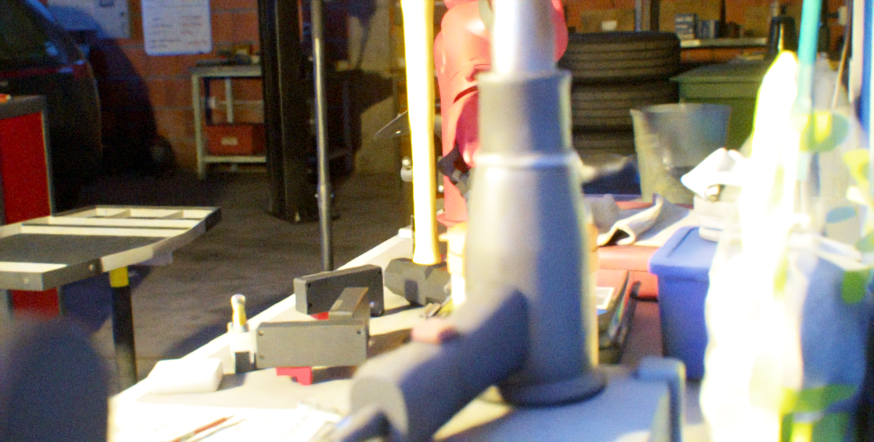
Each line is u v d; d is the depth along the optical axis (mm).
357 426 568
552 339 667
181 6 9554
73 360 292
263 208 7806
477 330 634
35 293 4241
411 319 1421
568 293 668
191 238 2894
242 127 8931
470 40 1545
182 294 5516
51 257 2742
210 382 1177
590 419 645
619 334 1161
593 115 5443
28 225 3073
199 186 8918
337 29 9155
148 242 2873
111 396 308
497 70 669
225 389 1188
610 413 653
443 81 1893
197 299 5408
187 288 5632
